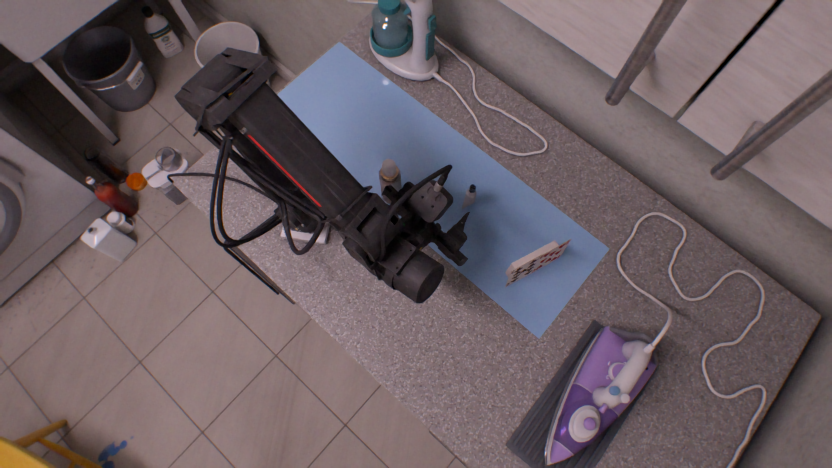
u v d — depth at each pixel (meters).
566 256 0.917
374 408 1.674
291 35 1.734
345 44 1.081
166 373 1.707
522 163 0.983
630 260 0.915
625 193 0.962
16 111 1.839
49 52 2.114
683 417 0.821
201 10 2.226
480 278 0.901
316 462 1.615
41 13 1.448
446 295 0.891
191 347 1.739
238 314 1.781
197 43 1.864
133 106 2.044
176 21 2.239
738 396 0.832
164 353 1.731
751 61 0.323
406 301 0.887
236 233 0.929
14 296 1.796
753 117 0.352
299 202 0.666
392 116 1.018
